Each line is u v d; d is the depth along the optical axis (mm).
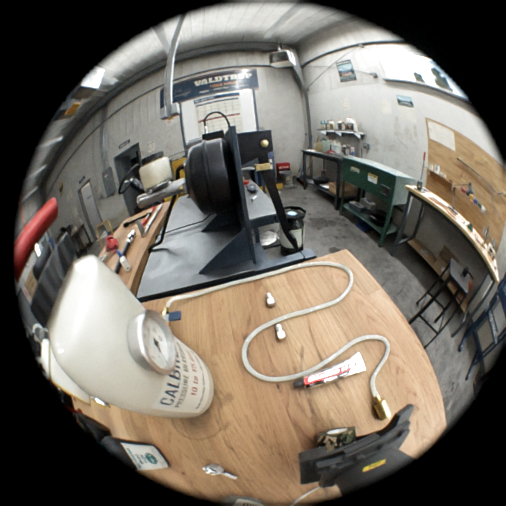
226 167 340
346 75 1138
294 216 1515
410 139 1029
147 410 59
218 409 156
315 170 3712
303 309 296
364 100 1308
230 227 658
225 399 172
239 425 134
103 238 3143
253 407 162
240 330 274
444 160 639
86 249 2815
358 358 193
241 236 437
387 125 1262
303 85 2248
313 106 2558
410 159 1219
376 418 96
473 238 375
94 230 3038
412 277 1301
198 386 145
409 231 1684
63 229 1847
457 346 399
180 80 1592
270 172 470
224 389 187
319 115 2570
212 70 1678
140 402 54
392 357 180
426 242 1396
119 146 2055
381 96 948
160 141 2573
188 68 1358
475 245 343
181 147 2888
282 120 3119
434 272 1253
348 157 1826
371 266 1531
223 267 480
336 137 2481
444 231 1034
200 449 74
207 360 227
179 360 135
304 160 3011
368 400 134
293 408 156
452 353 400
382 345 206
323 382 171
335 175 3043
